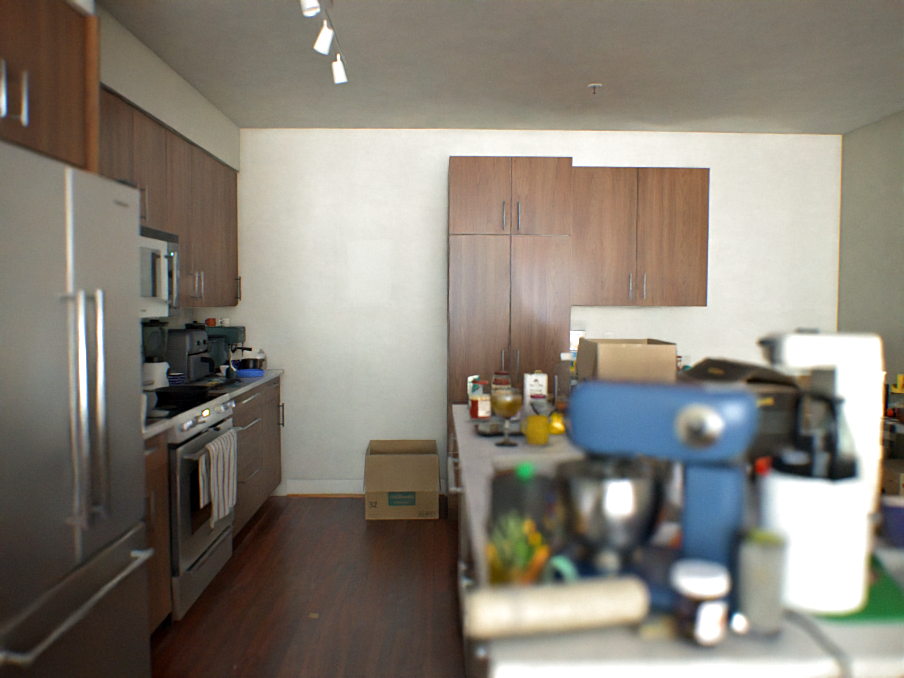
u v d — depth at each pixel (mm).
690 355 4866
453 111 4305
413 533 4098
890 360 4277
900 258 4183
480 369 4226
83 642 1760
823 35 3003
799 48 3165
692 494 1082
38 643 1556
